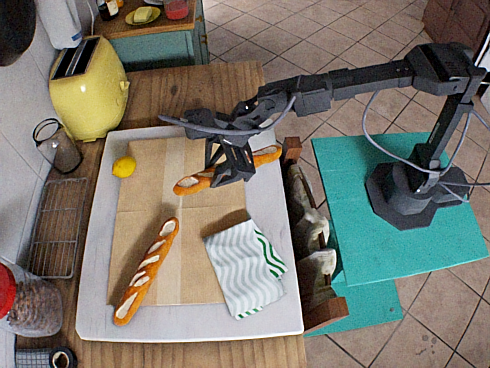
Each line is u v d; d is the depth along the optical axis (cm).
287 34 245.1
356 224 74.5
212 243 62.5
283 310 57.0
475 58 192.2
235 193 70.4
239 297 57.2
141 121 87.9
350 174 82.4
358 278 67.3
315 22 256.5
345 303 53.7
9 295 43.2
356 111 196.0
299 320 55.9
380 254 70.1
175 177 73.1
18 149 66.2
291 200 76.4
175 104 91.2
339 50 233.0
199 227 66.1
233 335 54.7
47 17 68.8
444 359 114.8
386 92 206.4
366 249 71.0
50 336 56.1
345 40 241.2
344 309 53.0
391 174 73.2
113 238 64.9
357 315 128.5
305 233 69.7
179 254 62.9
